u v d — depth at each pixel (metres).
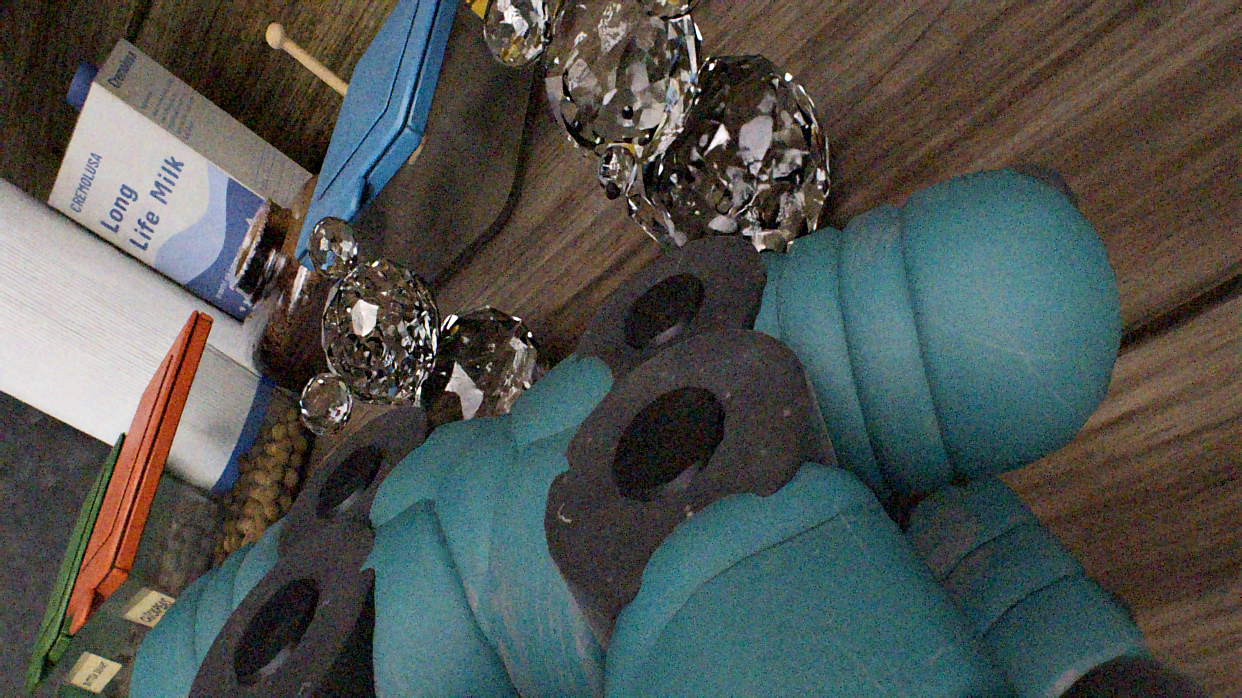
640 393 0.051
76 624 0.387
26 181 0.746
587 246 0.287
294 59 0.642
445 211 0.426
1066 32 0.159
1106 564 0.119
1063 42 0.159
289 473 0.447
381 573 0.053
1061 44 0.159
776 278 0.055
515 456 0.054
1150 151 0.137
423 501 0.056
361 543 0.056
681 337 0.054
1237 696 0.100
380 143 0.308
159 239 0.556
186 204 0.547
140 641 0.546
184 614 0.066
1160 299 0.128
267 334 0.462
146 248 0.557
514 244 0.338
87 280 0.522
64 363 0.512
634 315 0.059
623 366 0.055
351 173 0.329
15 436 0.723
